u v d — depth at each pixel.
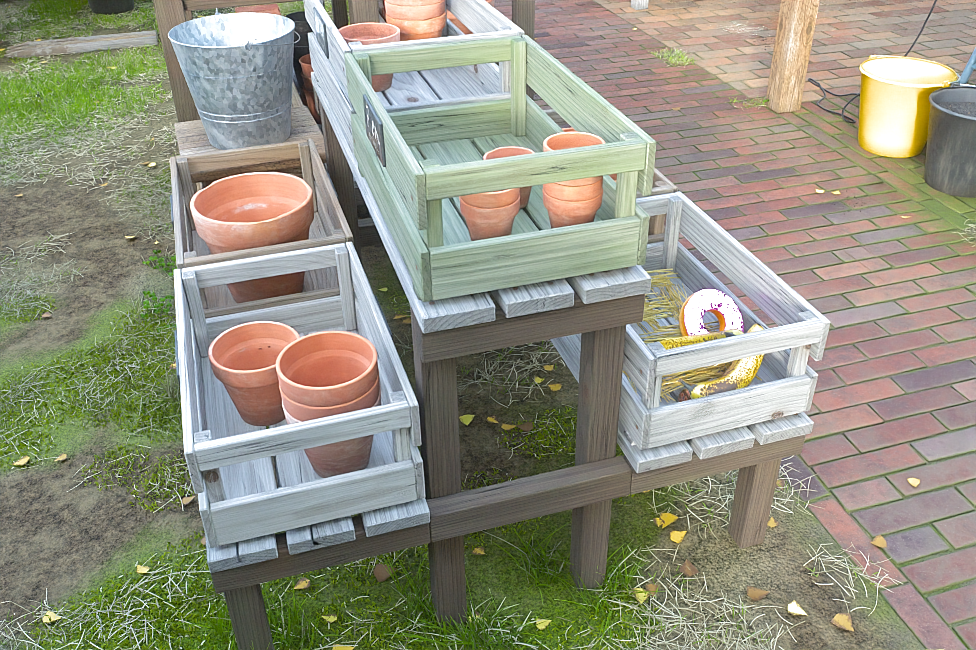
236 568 1.149
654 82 3.492
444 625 1.362
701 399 1.253
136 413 1.836
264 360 1.332
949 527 1.552
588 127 1.157
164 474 1.674
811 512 1.589
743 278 1.419
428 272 1.002
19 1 4.632
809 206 2.589
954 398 1.848
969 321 2.085
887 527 1.555
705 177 2.761
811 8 3.016
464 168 0.949
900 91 2.727
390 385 1.234
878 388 1.880
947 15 4.254
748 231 2.463
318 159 1.721
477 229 1.074
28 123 3.160
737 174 2.781
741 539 1.505
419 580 1.462
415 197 0.952
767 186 2.701
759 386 1.276
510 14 4.331
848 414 1.808
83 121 3.168
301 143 1.788
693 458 1.303
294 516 1.130
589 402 1.236
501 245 1.012
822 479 1.657
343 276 1.438
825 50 3.811
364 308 1.359
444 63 1.323
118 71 3.606
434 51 1.309
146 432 1.788
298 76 2.857
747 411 1.284
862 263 2.313
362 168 1.309
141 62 3.684
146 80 3.564
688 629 1.372
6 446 1.750
